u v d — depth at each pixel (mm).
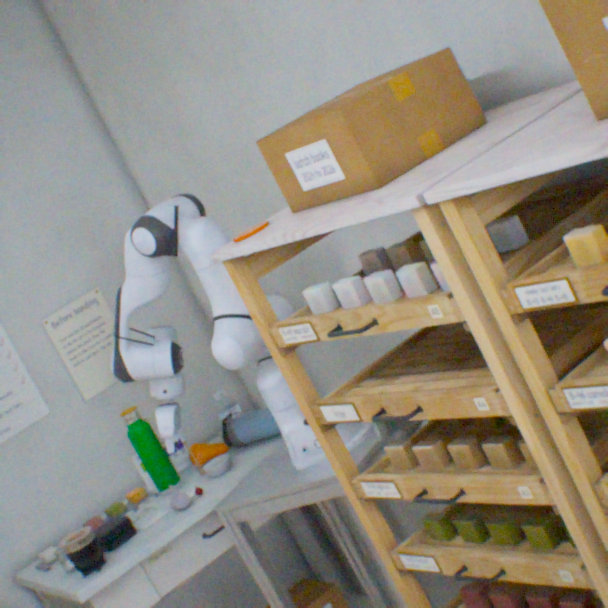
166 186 3956
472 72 2713
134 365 3434
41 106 3976
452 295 2227
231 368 3202
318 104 3176
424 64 2464
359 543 3636
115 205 4066
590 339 2345
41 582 3564
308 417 2794
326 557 4211
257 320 2754
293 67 3178
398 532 3923
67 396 3927
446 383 2504
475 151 2251
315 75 3127
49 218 3955
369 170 2395
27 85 3960
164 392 3518
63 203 3982
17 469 3826
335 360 3707
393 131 2420
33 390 3872
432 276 2520
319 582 4026
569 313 2523
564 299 1993
